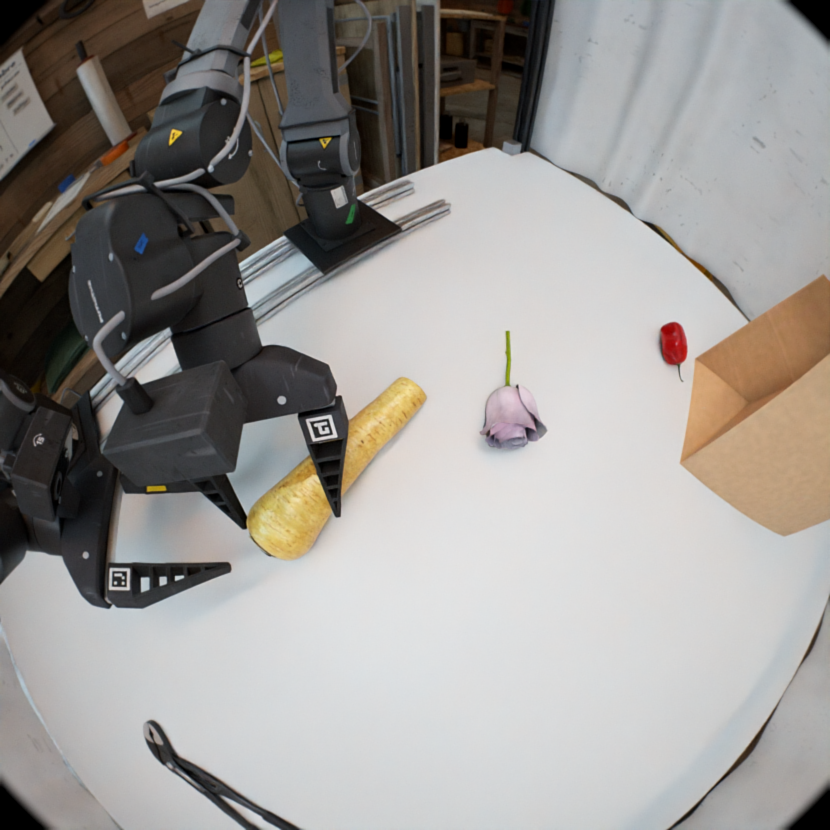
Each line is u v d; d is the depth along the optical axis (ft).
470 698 0.803
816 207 0.565
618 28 0.716
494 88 4.057
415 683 0.828
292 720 0.764
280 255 1.427
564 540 0.981
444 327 1.277
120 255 0.314
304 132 0.895
